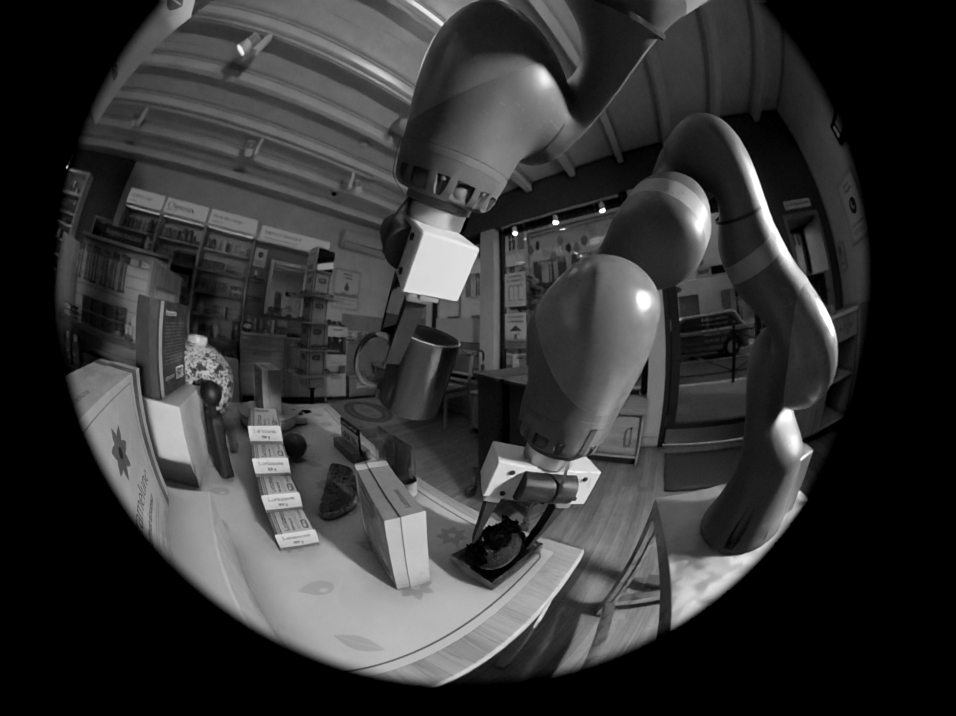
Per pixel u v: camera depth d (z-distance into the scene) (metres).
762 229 0.170
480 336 2.988
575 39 1.019
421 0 0.828
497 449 0.219
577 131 0.181
